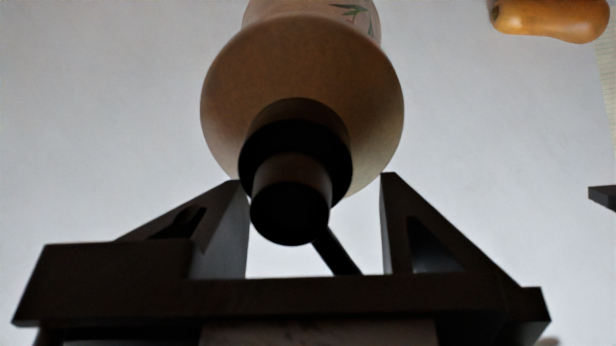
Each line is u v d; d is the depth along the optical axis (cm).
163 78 56.9
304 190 10.2
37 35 56.3
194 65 57.1
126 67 56.7
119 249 9.0
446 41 58.6
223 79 14.1
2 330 55.4
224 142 14.8
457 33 58.6
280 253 57.1
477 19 58.8
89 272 8.8
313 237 10.8
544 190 58.7
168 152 56.7
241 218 13.2
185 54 57.1
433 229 11.5
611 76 59.4
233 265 12.0
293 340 7.8
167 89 56.9
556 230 58.7
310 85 13.1
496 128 58.6
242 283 8.3
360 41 13.6
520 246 58.5
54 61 56.3
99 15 56.7
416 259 13.0
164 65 56.9
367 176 15.6
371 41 13.8
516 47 59.0
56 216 56.0
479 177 58.4
